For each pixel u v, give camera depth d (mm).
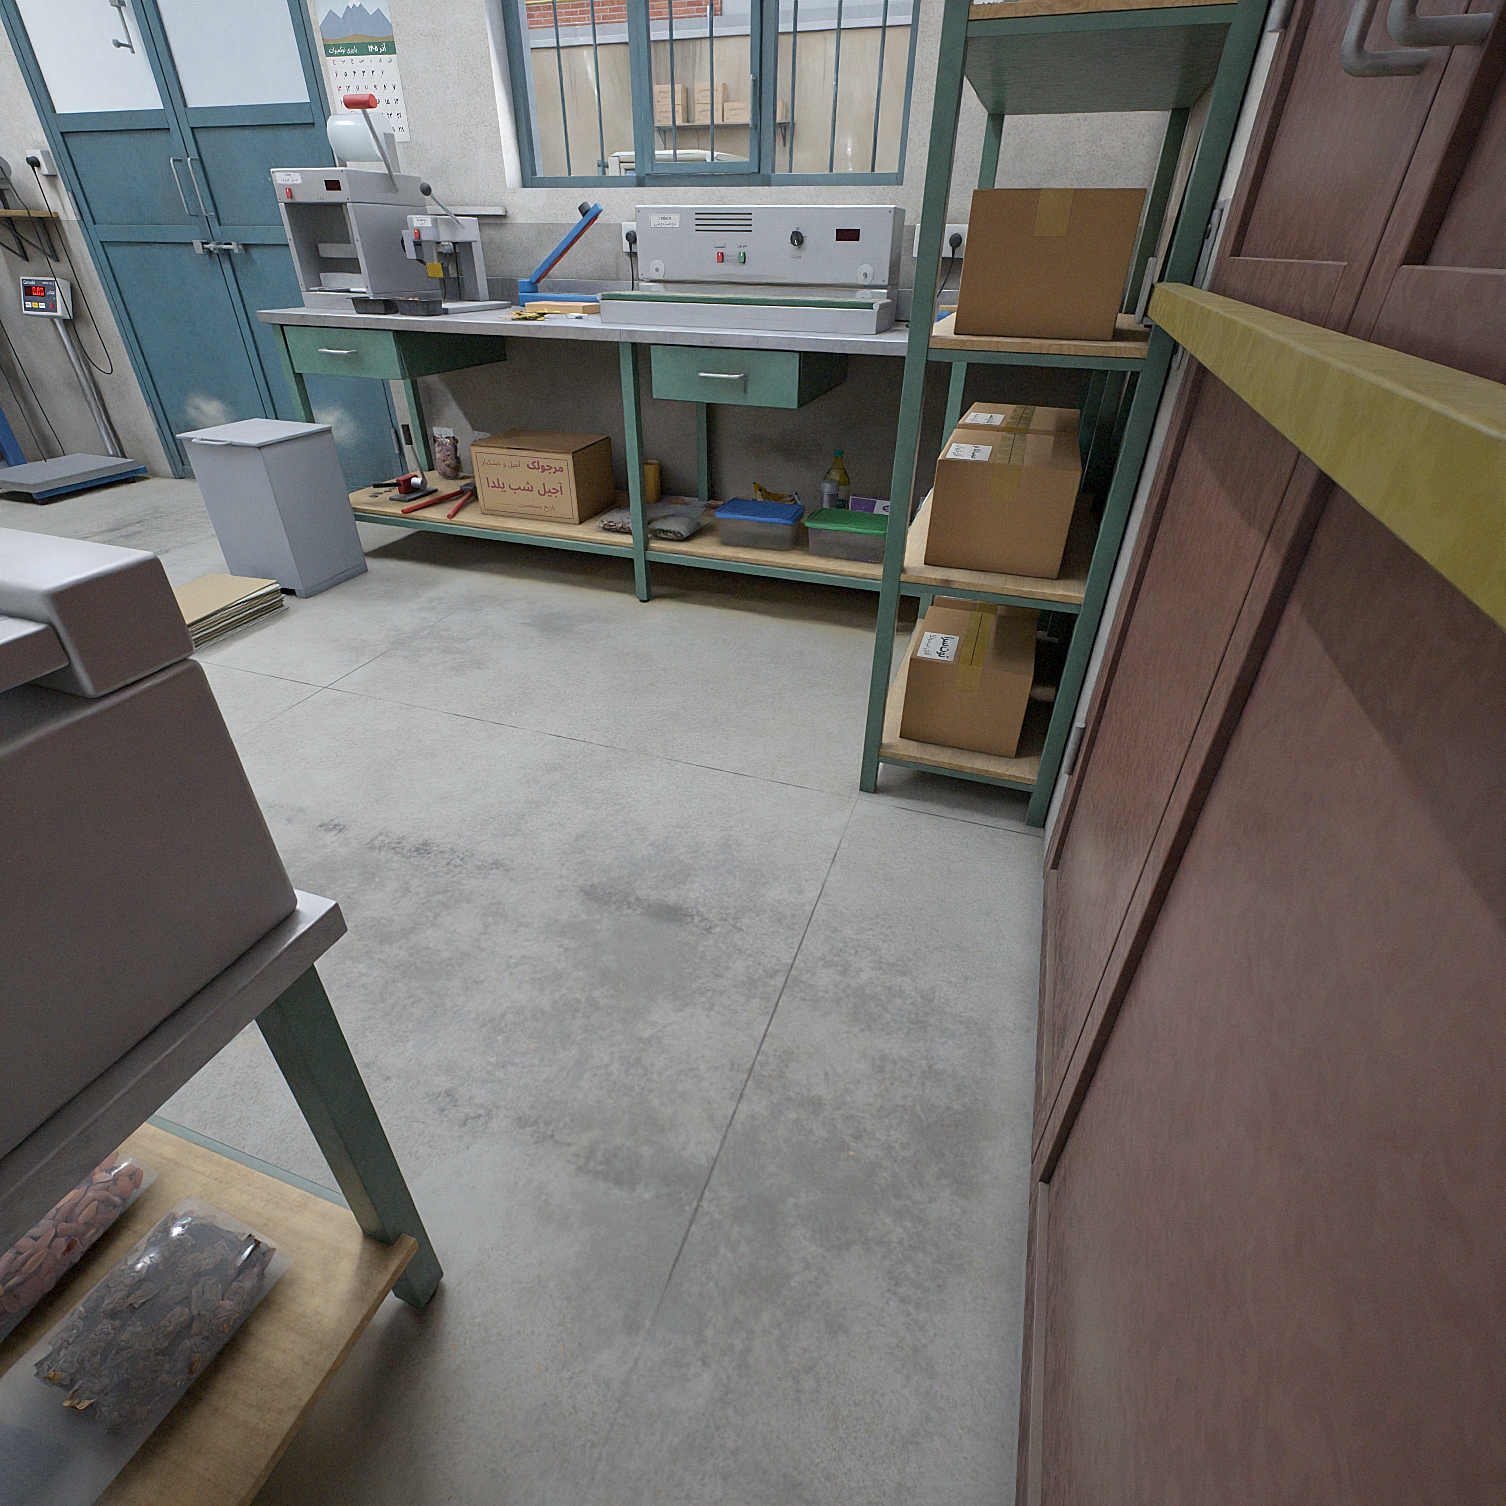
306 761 1857
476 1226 985
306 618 2556
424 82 2674
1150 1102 633
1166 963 665
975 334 1306
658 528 2626
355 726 1993
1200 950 586
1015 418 1768
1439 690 345
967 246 1248
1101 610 1405
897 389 2675
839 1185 1034
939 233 1198
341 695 2128
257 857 567
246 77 2881
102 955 474
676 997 1288
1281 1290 377
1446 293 384
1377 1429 290
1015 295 1260
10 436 3980
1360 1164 334
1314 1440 327
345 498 2768
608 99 8474
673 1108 1123
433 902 1467
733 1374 859
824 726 2020
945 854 1600
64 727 432
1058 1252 845
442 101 2686
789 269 2327
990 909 1468
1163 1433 480
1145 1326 546
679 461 3064
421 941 1385
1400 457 259
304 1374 724
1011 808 1734
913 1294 927
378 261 2604
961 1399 843
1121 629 1197
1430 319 395
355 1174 745
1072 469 1367
